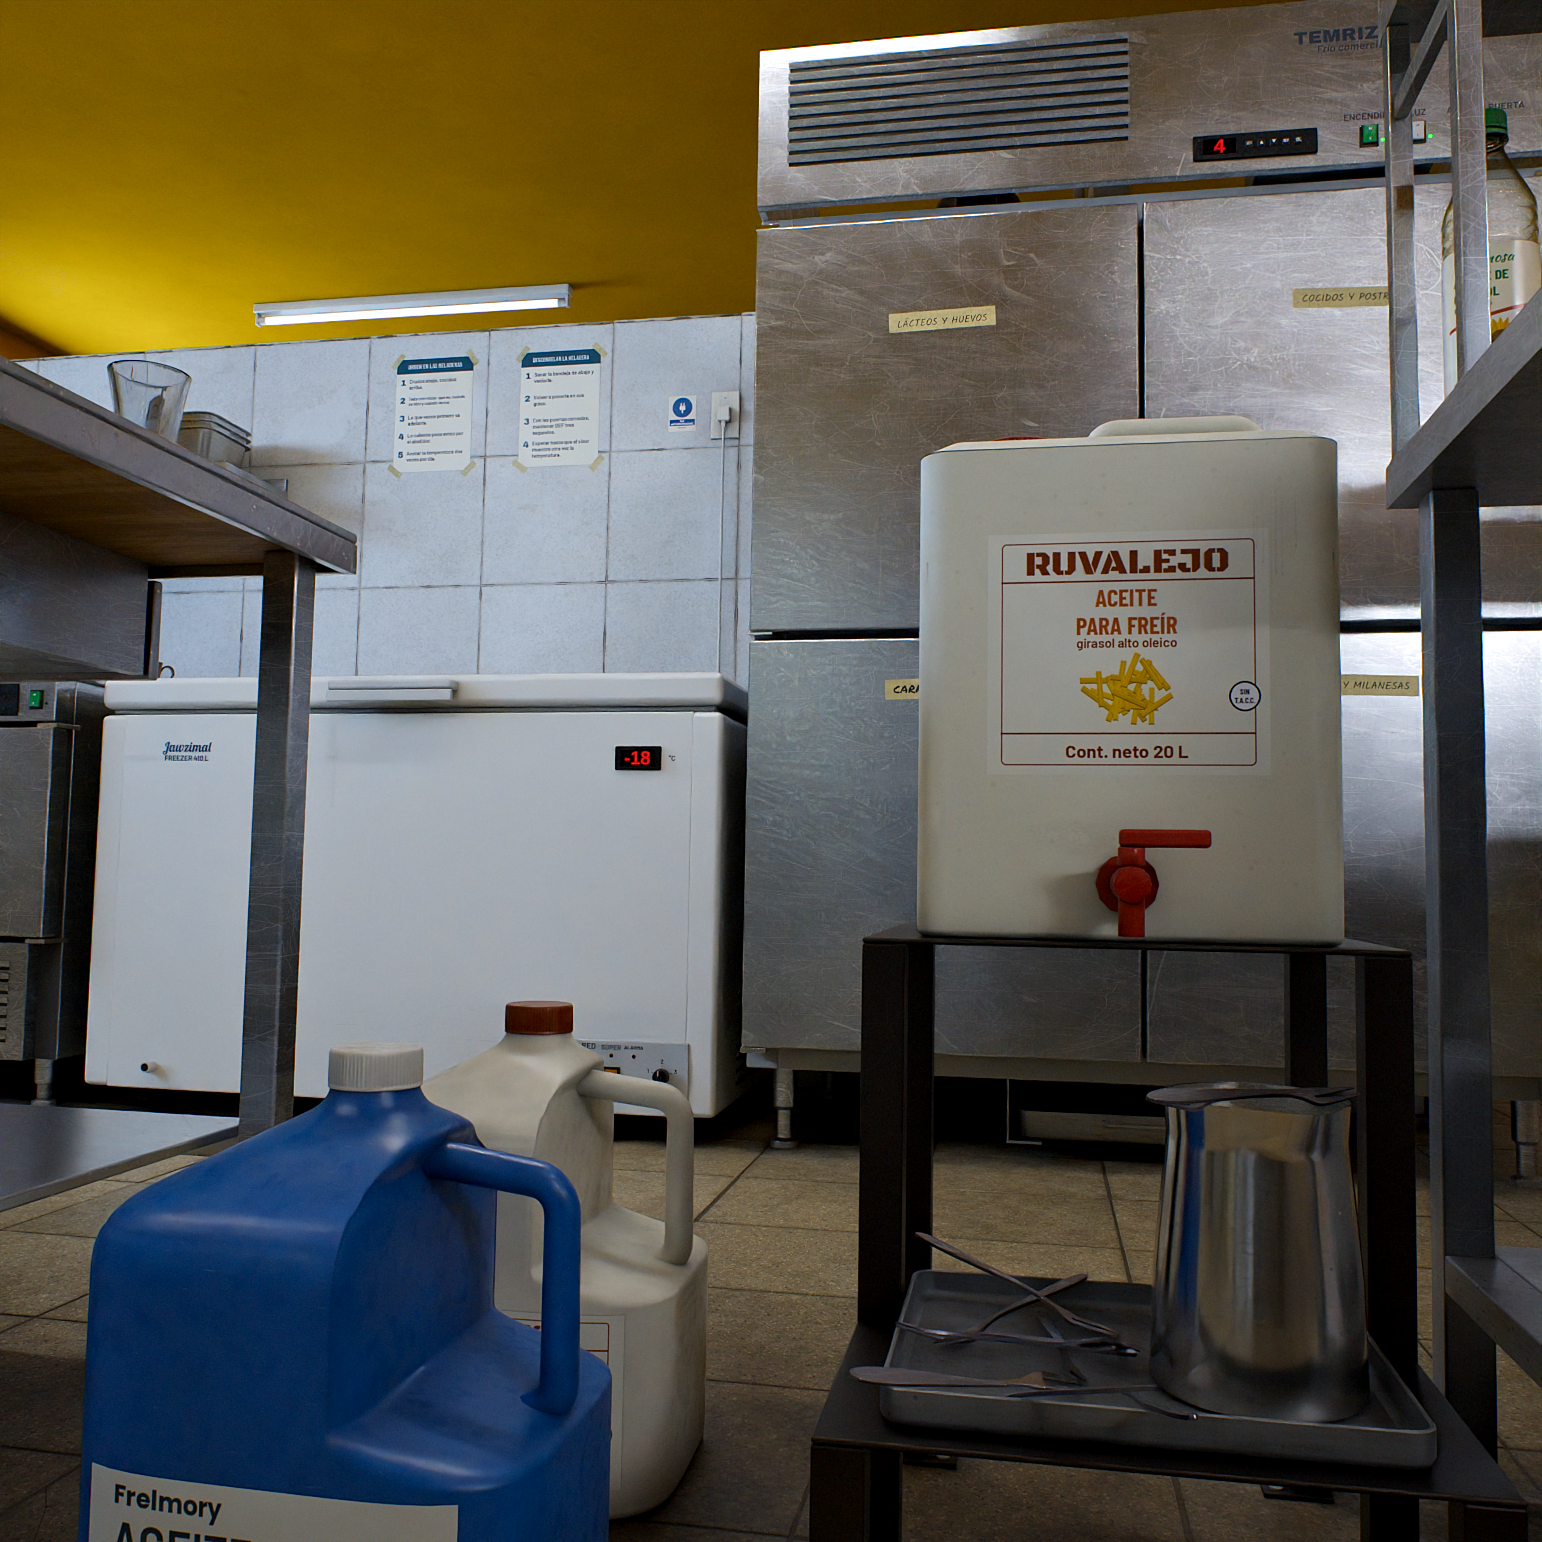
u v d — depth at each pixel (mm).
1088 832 944
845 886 2413
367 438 3540
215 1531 754
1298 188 2418
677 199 4281
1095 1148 2554
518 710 2630
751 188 4204
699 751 2539
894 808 2407
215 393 3635
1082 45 2460
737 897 2666
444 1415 803
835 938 2409
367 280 4911
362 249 4663
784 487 2490
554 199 4293
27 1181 1116
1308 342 2335
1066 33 2468
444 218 4431
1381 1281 873
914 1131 1201
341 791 2669
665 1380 1084
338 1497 743
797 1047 2408
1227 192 2441
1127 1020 2306
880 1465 923
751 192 4229
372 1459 746
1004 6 3295
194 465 1190
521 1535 761
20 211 4417
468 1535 741
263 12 3362
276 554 1417
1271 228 2362
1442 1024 1132
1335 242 2340
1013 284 2439
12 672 1514
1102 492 960
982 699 965
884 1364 849
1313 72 2379
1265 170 2384
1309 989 1149
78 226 4518
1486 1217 1114
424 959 2610
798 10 3325
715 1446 1199
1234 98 2402
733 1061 2635
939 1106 2993
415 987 2609
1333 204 2345
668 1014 2513
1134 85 2437
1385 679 2270
